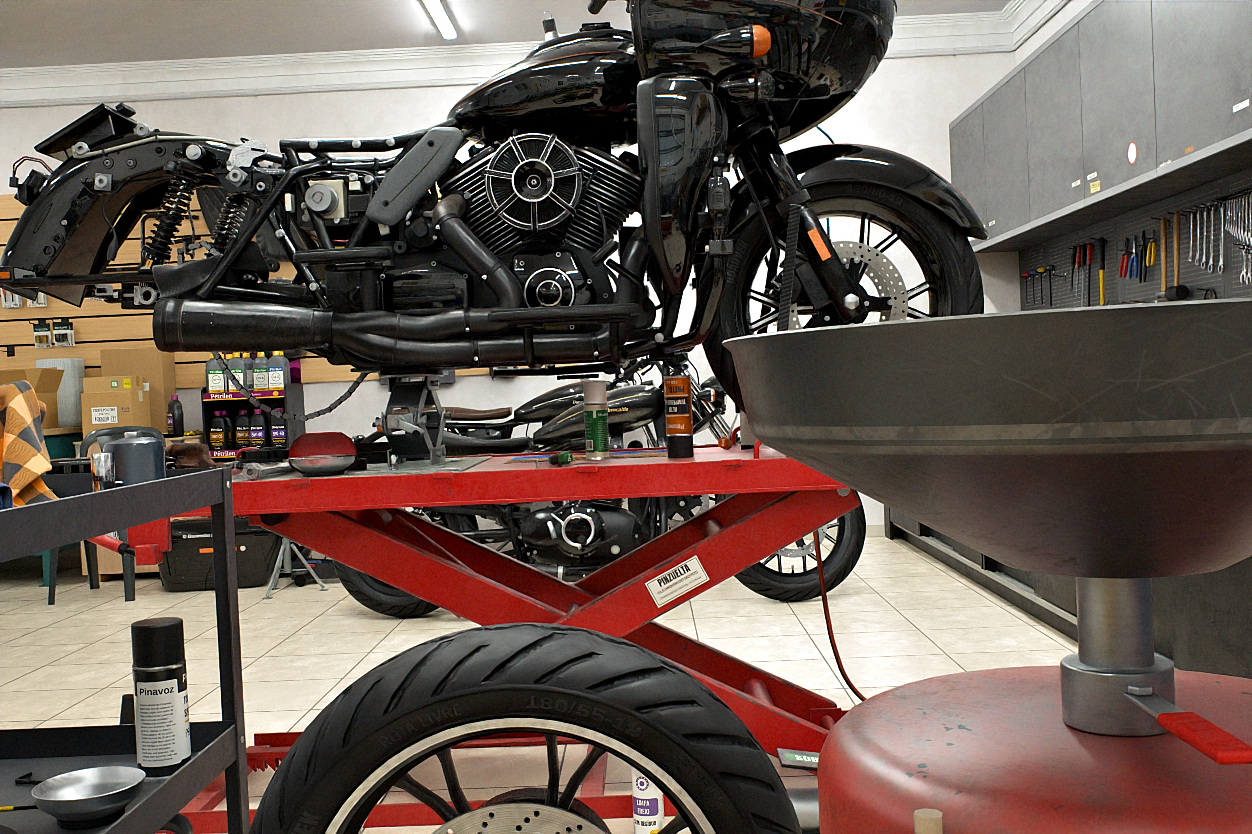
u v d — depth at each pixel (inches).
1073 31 201.42
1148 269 211.85
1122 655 26.78
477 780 118.95
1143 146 175.82
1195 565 24.69
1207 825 21.62
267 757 118.97
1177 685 30.53
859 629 181.98
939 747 26.34
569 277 111.77
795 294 113.38
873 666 158.34
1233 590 117.55
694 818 52.49
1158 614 138.18
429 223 112.80
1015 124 234.10
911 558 249.95
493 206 108.73
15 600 248.04
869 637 176.06
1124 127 182.31
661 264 102.53
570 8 262.71
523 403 291.96
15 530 43.21
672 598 108.07
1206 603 123.42
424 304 112.54
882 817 24.66
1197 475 20.83
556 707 51.89
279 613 218.58
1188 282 196.64
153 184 123.13
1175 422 19.75
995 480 22.27
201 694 159.68
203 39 272.99
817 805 98.18
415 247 113.17
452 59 289.02
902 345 21.59
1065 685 27.50
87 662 183.38
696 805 52.37
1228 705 28.55
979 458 21.58
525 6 259.96
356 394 292.74
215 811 107.38
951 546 234.24
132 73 290.13
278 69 290.10
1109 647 26.87
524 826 52.27
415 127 290.92
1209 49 154.52
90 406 272.04
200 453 127.98
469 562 125.81
